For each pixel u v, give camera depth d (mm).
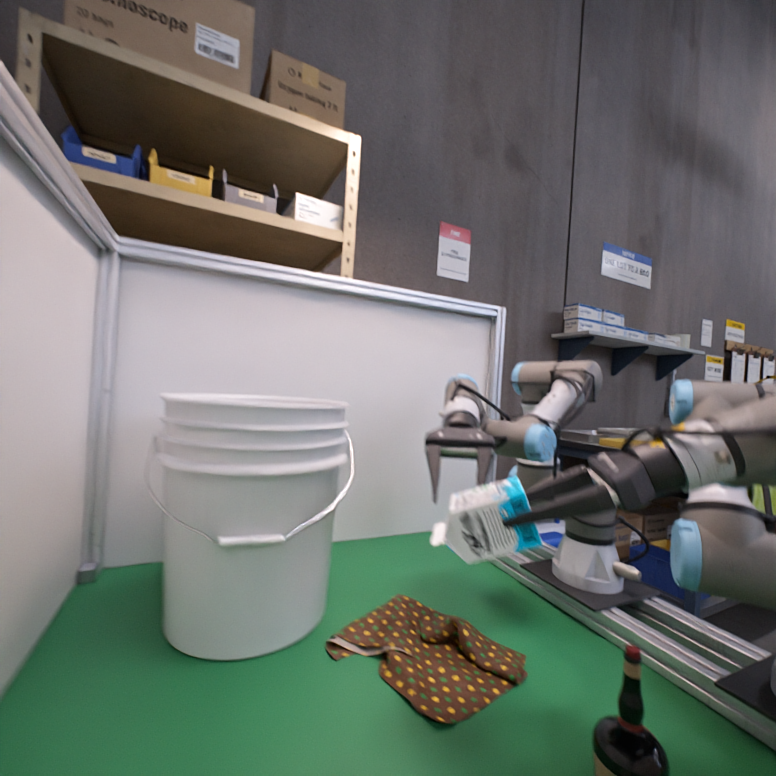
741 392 587
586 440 1971
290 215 1131
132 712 459
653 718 497
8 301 437
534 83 2065
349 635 604
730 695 489
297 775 397
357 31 1610
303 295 947
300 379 950
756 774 429
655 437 400
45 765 392
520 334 2077
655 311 2629
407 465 1082
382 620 634
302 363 951
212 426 528
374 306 1026
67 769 389
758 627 2010
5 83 354
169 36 968
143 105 1048
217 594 545
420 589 786
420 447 1097
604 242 2360
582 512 381
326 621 660
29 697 472
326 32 1551
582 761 432
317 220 1121
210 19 1005
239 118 1076
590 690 539
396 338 1056
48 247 531
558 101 2150
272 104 1016
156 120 1106
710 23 2824
